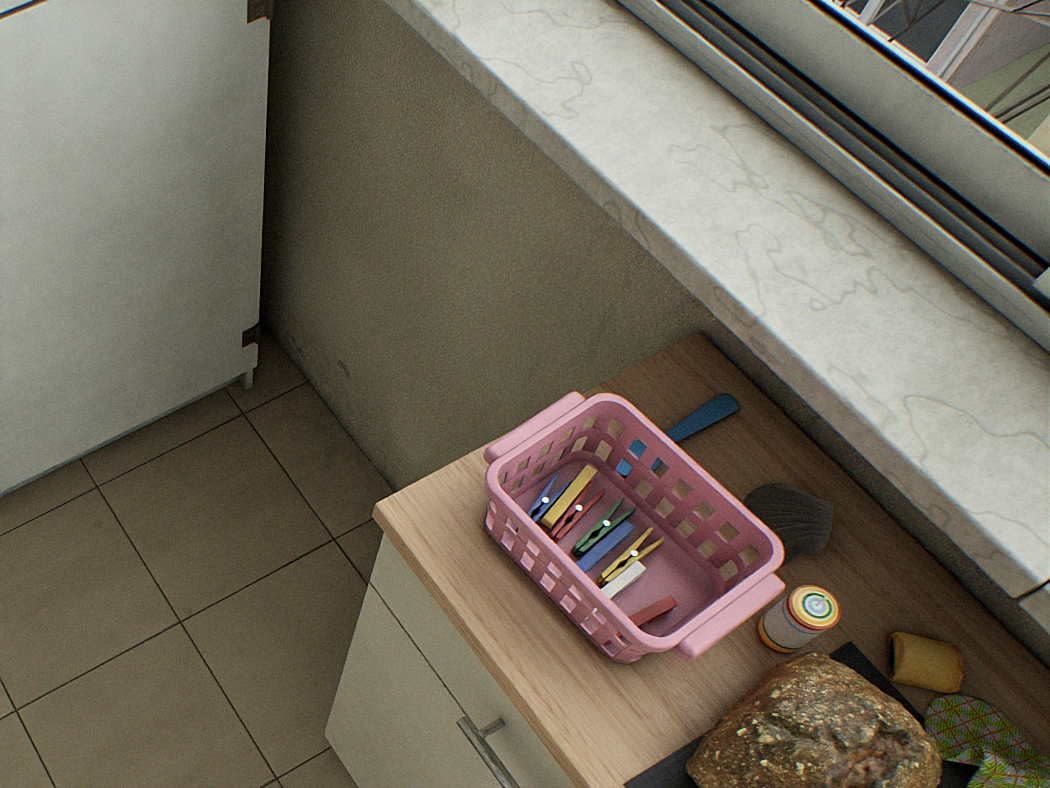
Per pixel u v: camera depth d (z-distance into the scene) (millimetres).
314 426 1910
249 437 1905
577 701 822
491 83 945
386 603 1036
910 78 807
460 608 863
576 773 801
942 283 807
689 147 885
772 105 881
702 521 842
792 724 726
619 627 771
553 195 1084
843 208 846
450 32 966
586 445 907
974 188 802
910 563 864
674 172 872
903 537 875
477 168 1178
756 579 776
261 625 1734
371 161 1377
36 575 1795
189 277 1558
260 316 2019
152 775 1626
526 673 835
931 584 854
